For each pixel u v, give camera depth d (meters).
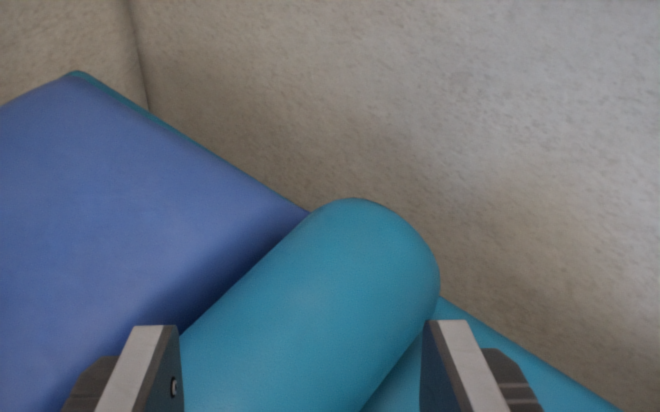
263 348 0.474
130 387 0.094
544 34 0.644
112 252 0.583
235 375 0.459
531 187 0.767
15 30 0.944
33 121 0.695
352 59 0.831
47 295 0.549
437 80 0.763
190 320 0.601
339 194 1.020
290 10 0.850
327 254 0.535
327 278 0.519
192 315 0.601
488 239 0.866
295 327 0.489
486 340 0.658
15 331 0.527
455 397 0.093
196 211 0.625
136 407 0.090
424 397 0.116
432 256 0.578
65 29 1.012
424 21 0.726
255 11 0.895
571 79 0.654
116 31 1.096
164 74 1.143
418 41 0.747
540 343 0.922
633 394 0.863
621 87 0.625
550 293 0.851
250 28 0.923
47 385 0.510
